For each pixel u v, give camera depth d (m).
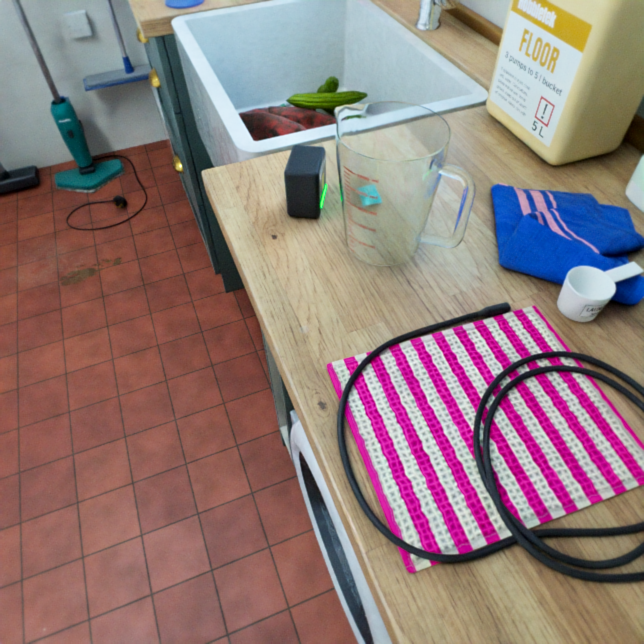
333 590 1.196
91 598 1.190
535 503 0.410
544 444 0.443
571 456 0.435
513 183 0.690
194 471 1.391
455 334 0.522
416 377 0.489
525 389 0.479
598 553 0.387
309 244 0.617
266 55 1.210
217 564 1.237
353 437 0.453
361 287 0.570
